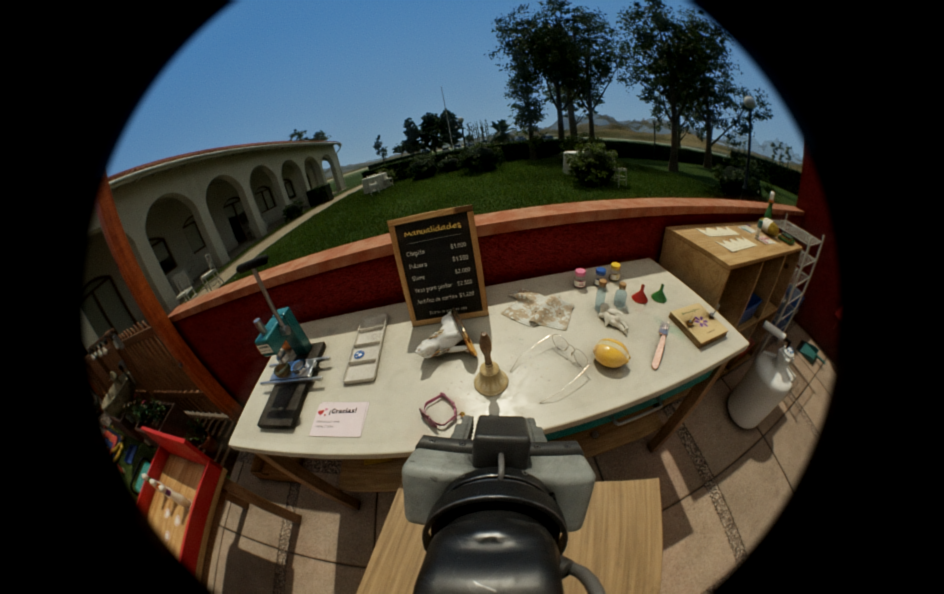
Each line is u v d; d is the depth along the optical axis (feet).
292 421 1.737
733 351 1.493
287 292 2.916
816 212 2.051
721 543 1.278
